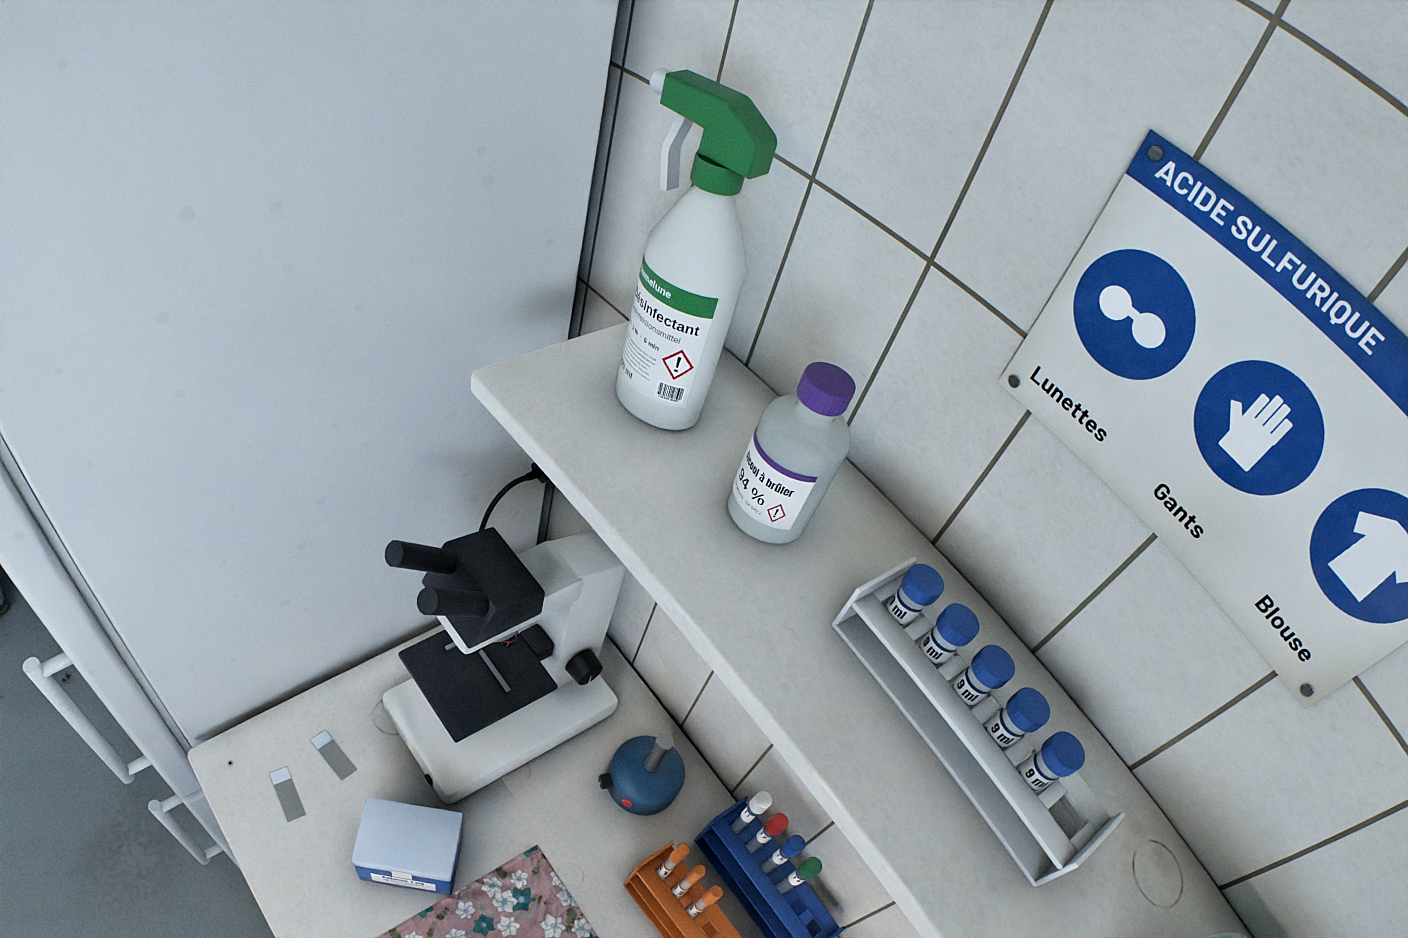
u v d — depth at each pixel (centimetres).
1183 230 31.6
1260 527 35.4
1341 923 37.6
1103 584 47.4
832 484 61.7
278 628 99.4
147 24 38.1
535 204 67.6
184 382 63.1
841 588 56.5
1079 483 45.8
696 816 105.9
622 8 56.5
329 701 110.5
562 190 67.7
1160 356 36.6
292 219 56.3
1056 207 37.7
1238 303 30.9
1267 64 22.8
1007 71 35.2
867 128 45.6
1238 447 34.7
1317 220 25.0
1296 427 31.0
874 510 60.8
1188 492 38.8
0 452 58.4
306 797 103.5
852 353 57.8
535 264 74.0
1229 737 42.4
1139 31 27.4
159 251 52.2
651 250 51.4
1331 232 24.7
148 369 60.0
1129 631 46.9
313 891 97.5
